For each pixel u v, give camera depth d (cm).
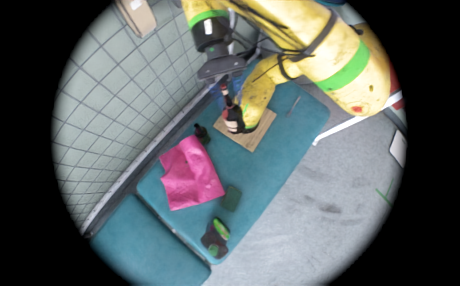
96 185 90.9
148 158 125.2
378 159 128.4
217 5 32.1
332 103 142.7
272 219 117.7
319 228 115.1
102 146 76.9
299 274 106.0
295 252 110.8
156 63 72.8
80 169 71.8
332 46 23.3
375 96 26.2
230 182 77.2
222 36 33.9
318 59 25.4
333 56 24.1
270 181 77.6
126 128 84.5
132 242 69.5
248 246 112.8
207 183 74.0
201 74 38.2
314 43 23.6
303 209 119.2
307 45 24.7
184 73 95.3
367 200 119.4
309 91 145.9
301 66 29.1
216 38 33.6
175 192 75.7
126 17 43.4
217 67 38.0
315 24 22.5
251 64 95.9
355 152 130.4
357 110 30.0
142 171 127.7
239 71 39.3
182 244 72.0
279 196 122.1
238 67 38.7
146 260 67.5
